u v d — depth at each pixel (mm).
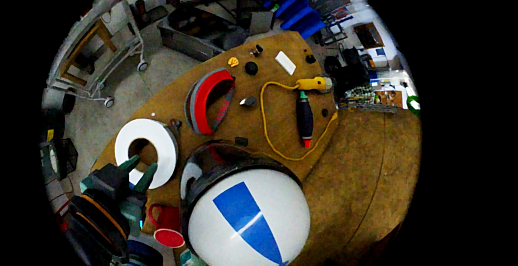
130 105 926
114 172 80
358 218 151
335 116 465
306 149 428
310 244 211
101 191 57
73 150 605
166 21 632
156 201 276
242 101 327
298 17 935
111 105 840
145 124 212
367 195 173
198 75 286
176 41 836
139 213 78
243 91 327
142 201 94
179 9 638
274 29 1341
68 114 510
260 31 1224
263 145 361
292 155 404
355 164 294
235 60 302
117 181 73
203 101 231
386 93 1315
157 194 277
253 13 883
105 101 733
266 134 352
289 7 910
